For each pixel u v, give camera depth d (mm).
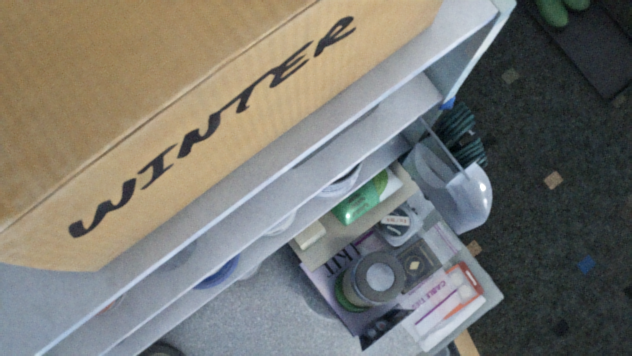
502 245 2176
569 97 2269
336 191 943
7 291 483
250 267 985
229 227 734
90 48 307
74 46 308
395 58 518
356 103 511
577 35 2308
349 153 750
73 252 397
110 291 484
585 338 2123
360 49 446
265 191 742
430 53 519
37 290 483
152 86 304
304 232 1060
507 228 2186
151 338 965
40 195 295
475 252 2171
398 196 1103
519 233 2183
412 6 436
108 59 306
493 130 2244
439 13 525
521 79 2278
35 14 311
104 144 300
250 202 739
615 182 2217
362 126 756
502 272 2160
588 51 2298
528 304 2142
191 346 1255
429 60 518
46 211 312
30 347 476
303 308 1270
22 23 310
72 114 302
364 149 751
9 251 323
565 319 2134
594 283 2156
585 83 2279
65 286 484
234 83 340
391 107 760
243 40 309
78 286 484
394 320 1090
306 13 322
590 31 2312
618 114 2260
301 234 1059
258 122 437
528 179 2216
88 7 311
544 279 2157
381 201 1104
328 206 1002
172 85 305
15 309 481
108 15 310
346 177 889
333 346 1258
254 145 477
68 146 299
